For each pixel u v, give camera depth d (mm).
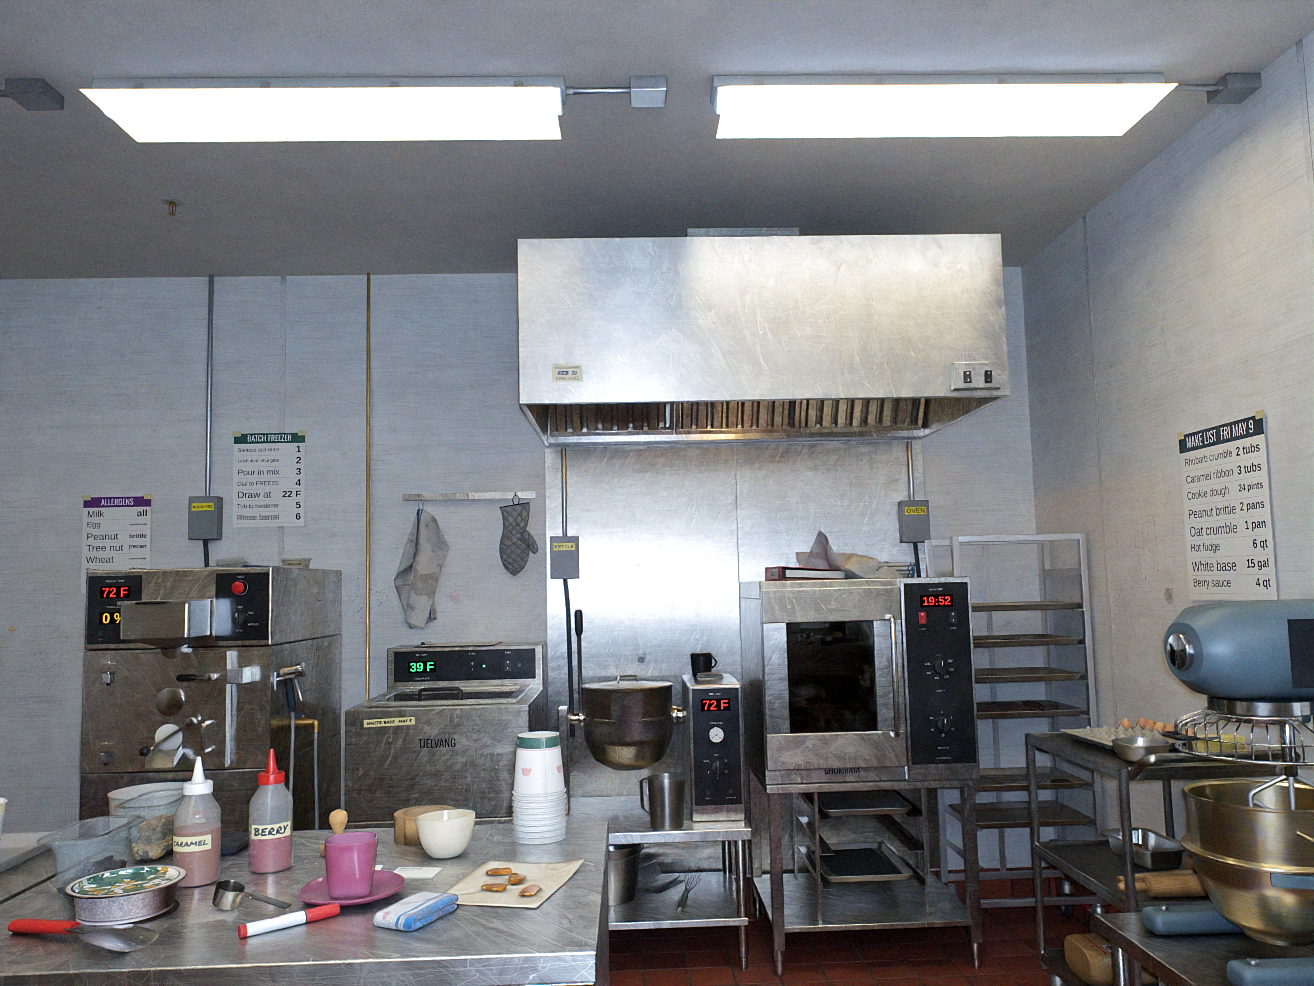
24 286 4228
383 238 3847
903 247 3333
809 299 3306
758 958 3615
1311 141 2531
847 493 4264
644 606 4190
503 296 4299
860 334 3301
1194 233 3057
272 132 2941
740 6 2355
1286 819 1971
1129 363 3467
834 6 2365
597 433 4138
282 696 3414
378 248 3958
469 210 3584
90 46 2460
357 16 2359
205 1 2285
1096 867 2885
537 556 4203
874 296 3315
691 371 3269
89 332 4220
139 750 3157
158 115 2655
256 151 3065
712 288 3297
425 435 4232
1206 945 2157
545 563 4202
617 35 2467
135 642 3302
